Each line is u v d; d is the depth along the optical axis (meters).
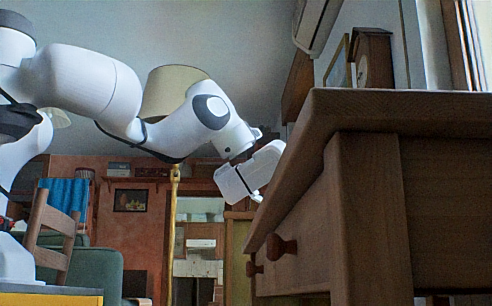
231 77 4.706
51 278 1.728
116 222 6.922
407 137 0.318
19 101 0.707
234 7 3.591
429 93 0.295
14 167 0.994
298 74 3.905
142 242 6.856
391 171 0.299
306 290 0.453
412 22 1.727
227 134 1.039
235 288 2.190
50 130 1.039
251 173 1.064
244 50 4.202
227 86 4.903
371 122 0.295
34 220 1.231
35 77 0.708
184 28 3.868
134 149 6.957
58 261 1.420
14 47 0.719
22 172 7.745
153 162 7.233
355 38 2.088
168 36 3.985
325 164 0.333
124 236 6.867
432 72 1.612
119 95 0.776
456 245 0.297
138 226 6.923
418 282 0.289
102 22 3.788
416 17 1.692
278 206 0.558
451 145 0.318
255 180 1.064
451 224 0.301
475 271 0.293
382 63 1.914
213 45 4.121
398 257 0.283
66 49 0.720
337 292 0.293
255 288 1.060
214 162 7.103
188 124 0.961
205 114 0.954
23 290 0.788
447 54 1.638
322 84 3.246
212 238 9.855
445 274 0.291
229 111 1.015
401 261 0.282
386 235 0.286
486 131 0.310
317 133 0.314
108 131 0.871
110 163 6.951
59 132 6.263
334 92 0.292
